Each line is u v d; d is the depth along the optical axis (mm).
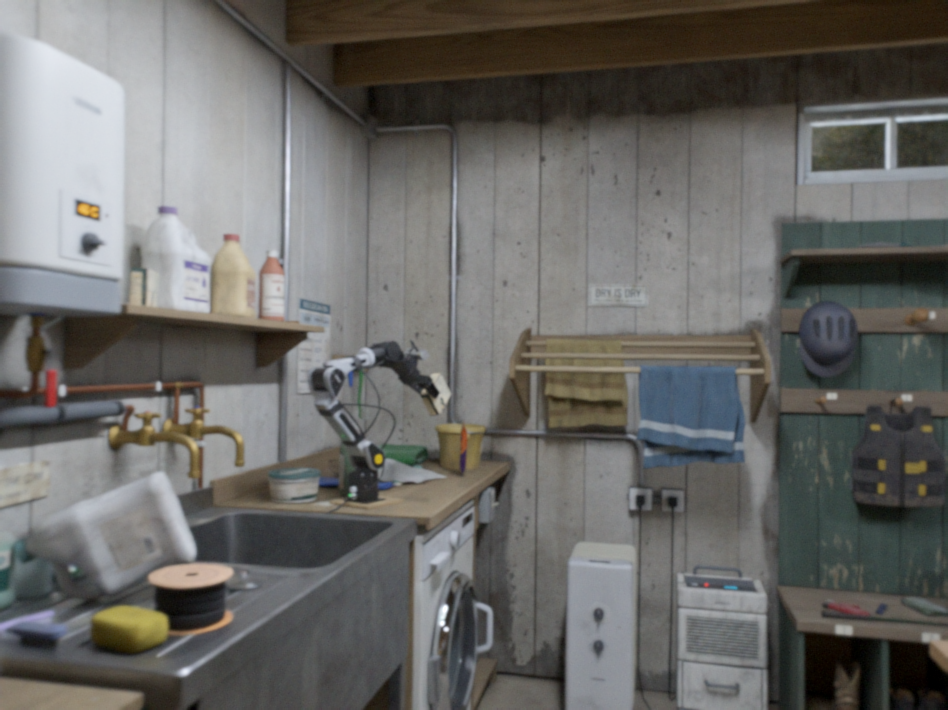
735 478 3046
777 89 3028
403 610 1961
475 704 2813
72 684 1062
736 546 3042
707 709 2812
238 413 2346
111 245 1396
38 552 1311
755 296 3036
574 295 3193
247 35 2380
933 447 2766
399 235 3363
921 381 2889
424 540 2071
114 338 1622
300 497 2217
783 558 2987
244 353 2376
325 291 2964
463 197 3301
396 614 1907
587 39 2794
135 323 1615
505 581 3243
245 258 2079
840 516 2944
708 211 3080
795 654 2648
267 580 1487
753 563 3027
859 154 18500
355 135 3246
